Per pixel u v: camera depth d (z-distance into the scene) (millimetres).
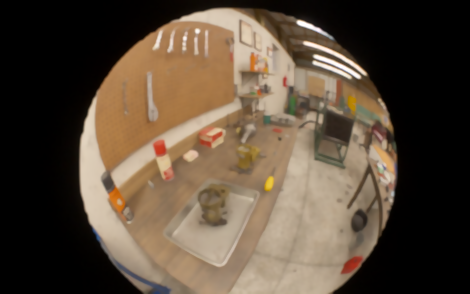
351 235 1101
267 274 967
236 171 735
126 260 448
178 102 699
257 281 910
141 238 386
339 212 1454
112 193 340
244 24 862
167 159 625
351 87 5469
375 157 1357
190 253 379
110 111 328
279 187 637
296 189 1874
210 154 870
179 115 742
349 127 1902
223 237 439
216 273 327
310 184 1942
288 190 1866
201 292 258
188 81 700
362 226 1131
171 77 577
